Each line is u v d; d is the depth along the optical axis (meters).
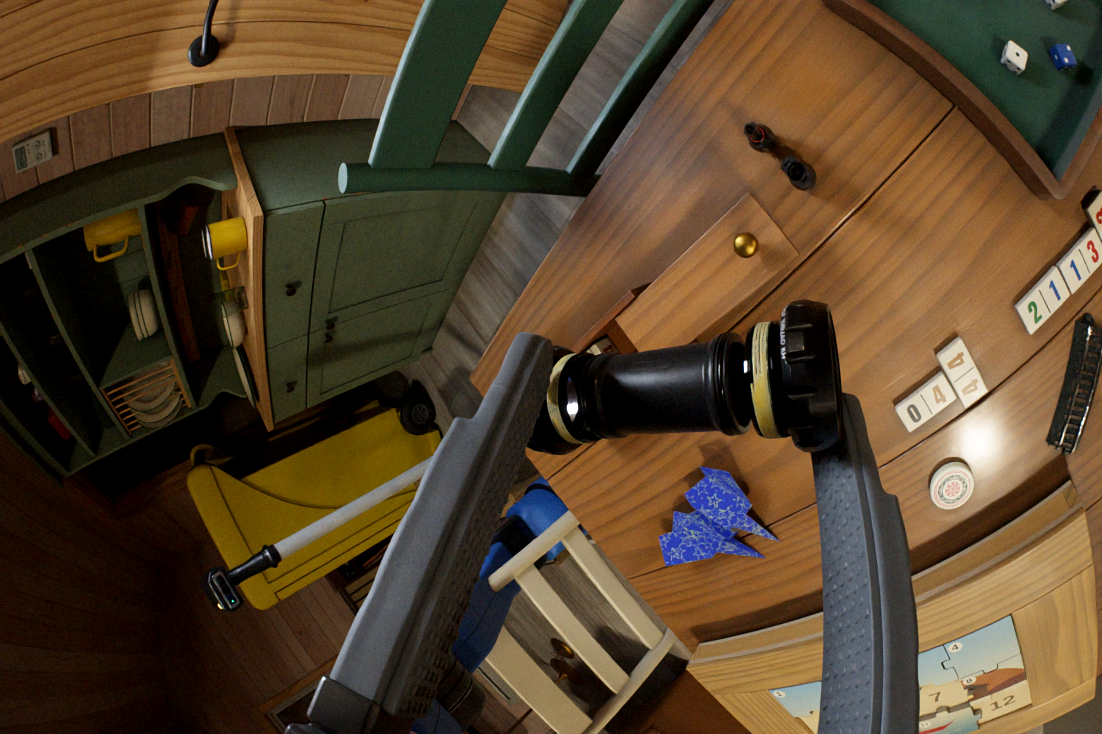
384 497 1.054
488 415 0.112
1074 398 0.128
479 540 0.099
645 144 0.305
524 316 0.455
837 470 0.106
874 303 0.237
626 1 0.850
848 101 0.197
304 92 0.860
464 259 1.525
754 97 0.238
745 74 0.234
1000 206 0.149
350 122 1.047
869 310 0.241
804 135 0.227
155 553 1.912
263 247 0.767
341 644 2.700
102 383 0.729
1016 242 0.148
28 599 0.453
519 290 1.473
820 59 0.195
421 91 0.281
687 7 0.325
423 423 2.053
